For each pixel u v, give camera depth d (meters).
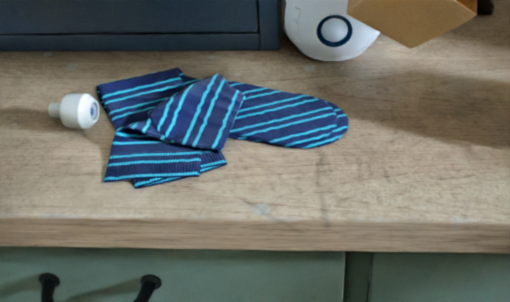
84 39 0.755
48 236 0.564
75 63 0.746
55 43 0.761
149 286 0.613
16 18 0.743
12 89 0.707
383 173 0.575
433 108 0.650
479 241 0.539
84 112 0.621
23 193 0.572
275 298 0.631
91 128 0.645
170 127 0.621
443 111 0.645
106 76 0.721
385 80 0.694
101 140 0.629
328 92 0.680
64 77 0.722
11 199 0.566
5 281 0.637
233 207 0.548
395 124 0.631
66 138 0.633
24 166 0.602
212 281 0.620
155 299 0.642
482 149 0.596
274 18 0.725
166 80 0.696
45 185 0.579
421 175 0.571
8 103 0.685
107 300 0.647
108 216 0.547
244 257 0.597
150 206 0.553
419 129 0.624
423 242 0.544
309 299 0.629
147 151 0.604
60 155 0.613
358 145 0.608
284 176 0.577
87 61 0.748
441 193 0.552
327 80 0.698
